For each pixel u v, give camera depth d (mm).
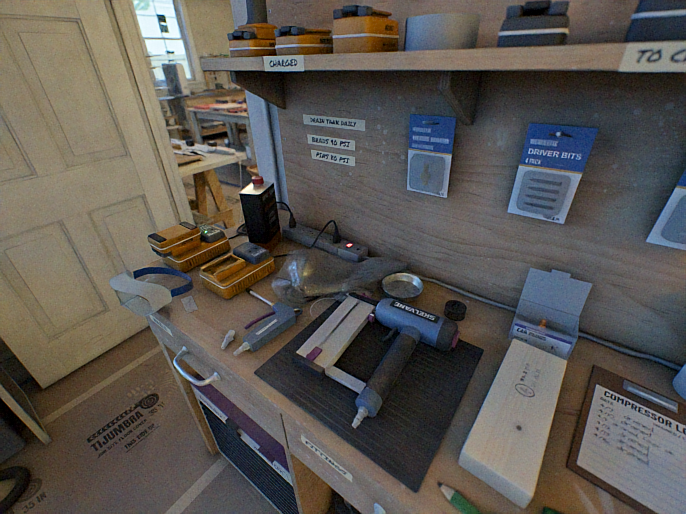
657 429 489
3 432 1304
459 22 450
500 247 694
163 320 746
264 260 842
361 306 689
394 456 463
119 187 1654
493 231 688
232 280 771
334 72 749
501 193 645
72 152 1463
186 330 696
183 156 2310
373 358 615
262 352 639
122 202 1696
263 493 1164
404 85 666
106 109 1528
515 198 605
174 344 821
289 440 608
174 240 847
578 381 567
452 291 791
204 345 658
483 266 737
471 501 418
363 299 703
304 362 575
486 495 423
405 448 473
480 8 537
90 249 1624
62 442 1405
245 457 1097
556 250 630
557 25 375
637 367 589
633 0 435
